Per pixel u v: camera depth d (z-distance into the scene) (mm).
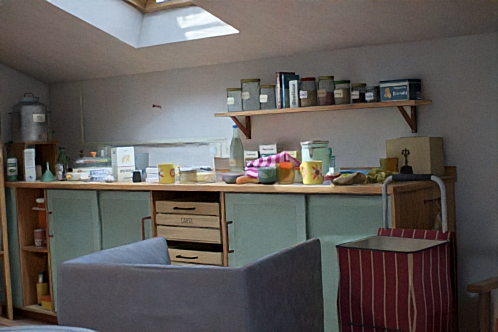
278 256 2732
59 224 4860
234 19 4065
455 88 3776
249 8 3905
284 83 4238
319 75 4270
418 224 3528
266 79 4498
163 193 4379
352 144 4156
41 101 5718
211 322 2511
